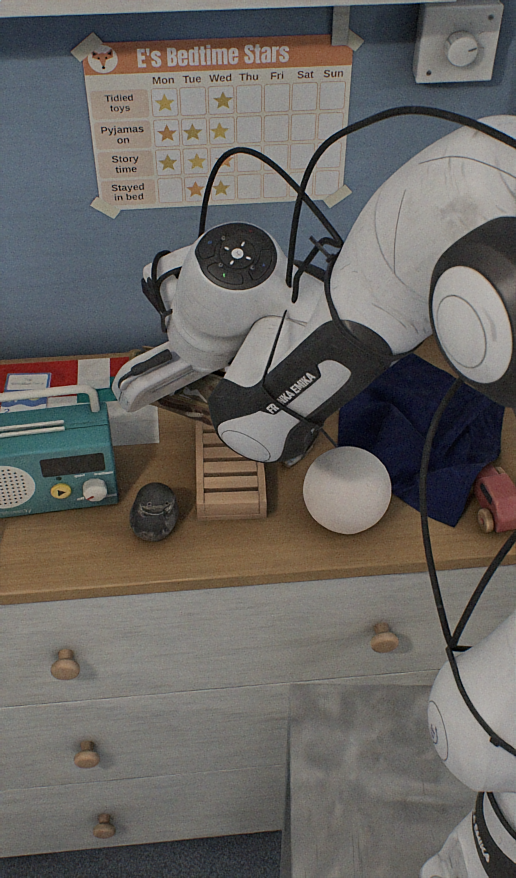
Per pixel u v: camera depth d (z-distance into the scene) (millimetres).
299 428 877
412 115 1217
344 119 1210
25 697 1290
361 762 1086
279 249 909
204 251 900
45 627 1187
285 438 901
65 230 1280
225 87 1166
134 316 1388
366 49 1153
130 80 1148
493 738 693
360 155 1248
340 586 1190
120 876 1686
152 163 1224
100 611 1176
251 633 1240
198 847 1721
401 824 1039
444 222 652
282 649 1273
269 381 845
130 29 1109
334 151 1238
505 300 542
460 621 741
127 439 1291
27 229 1273
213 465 1221
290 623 1234
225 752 1446
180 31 1116
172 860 1705
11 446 1135
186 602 1181
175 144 1210
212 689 1324
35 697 1292
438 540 1183
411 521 1203
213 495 1188
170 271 1023
